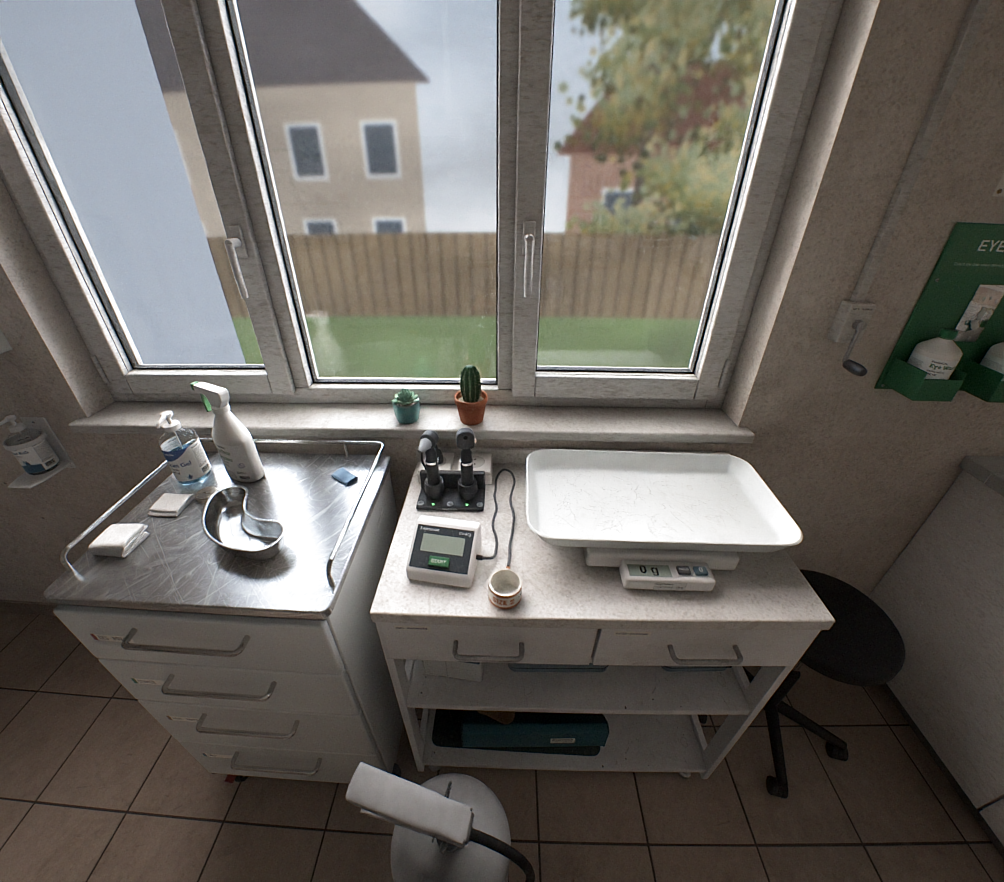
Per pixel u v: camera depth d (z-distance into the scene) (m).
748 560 0.833
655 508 0.893
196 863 1.024
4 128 0.809
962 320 0.879
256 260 0.946
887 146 0.726
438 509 0.964
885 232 0.789
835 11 0.697
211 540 0.752
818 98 0.762
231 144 0.835
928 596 1.188
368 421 1.083
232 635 0.710
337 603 0.740
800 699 1.376
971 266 0.821
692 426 1.059
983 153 0.723
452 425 1.065
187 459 0.924
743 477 0.965
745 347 1.026
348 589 0.794
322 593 0.705
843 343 0.930
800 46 0.711
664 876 1.012
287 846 1.060
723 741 1.037
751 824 1.096
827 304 0.885
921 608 1.208
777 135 0.785
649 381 1.078
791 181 0.846
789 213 0.855
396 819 0.575
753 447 1.090
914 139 0.718
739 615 0.726
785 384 0.990
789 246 0.857
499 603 0.736
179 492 0.933
